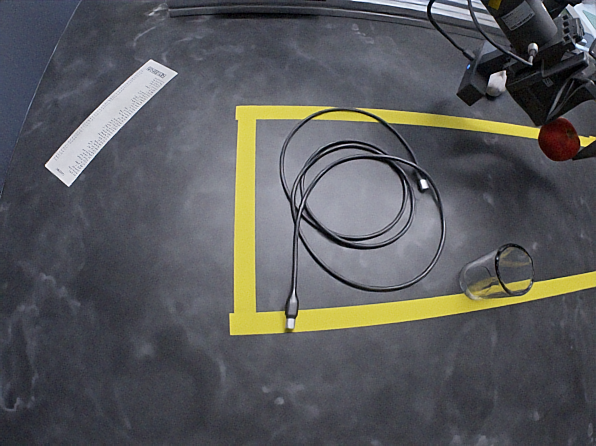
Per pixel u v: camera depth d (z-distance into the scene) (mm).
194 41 467
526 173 439
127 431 287
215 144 405
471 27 522
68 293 328
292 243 371
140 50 455
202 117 418
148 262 350
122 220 363
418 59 494
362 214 390
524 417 319
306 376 325
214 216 374
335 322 346
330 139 421
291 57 467
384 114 444
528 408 323
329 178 402
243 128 416
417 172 404
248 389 316
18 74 369
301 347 335
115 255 348
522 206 418
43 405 282
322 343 338
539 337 355
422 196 406
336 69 466
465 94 348
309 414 312
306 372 326
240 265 358
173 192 379
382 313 353
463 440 309
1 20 310
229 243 365
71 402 289
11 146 374
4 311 310
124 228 360
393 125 439
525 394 329
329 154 413
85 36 463
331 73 462
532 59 261
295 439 302
